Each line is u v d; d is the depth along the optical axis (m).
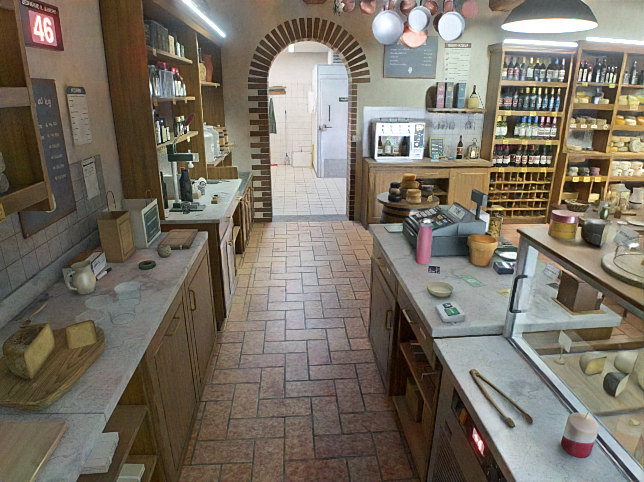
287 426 2.257
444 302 1.674
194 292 2.087
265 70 5.203
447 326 1.500
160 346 1.624
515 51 5.047
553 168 5.578
